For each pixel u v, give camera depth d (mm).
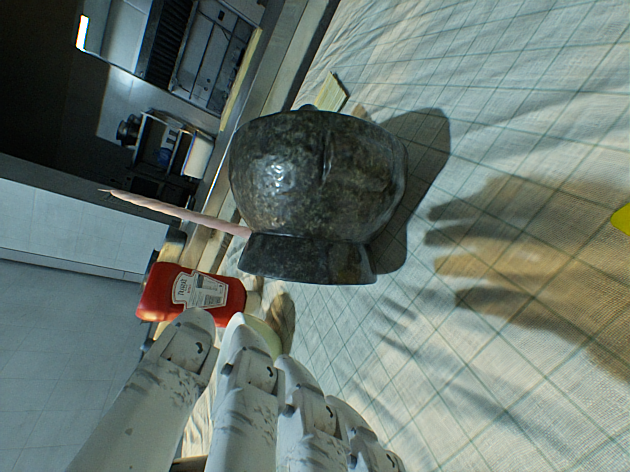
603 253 112
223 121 928
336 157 139
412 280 192
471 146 183
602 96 128
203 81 5406
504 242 147
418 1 294
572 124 135
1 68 2803
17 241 2033
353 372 214
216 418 57
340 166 140
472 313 150
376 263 229
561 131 139
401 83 275
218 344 558
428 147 217
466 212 172
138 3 4213
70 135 3291
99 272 2451
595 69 133
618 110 121
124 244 2315
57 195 1969
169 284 357
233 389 59
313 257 161
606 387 100
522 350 126
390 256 217
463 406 140
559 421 108
